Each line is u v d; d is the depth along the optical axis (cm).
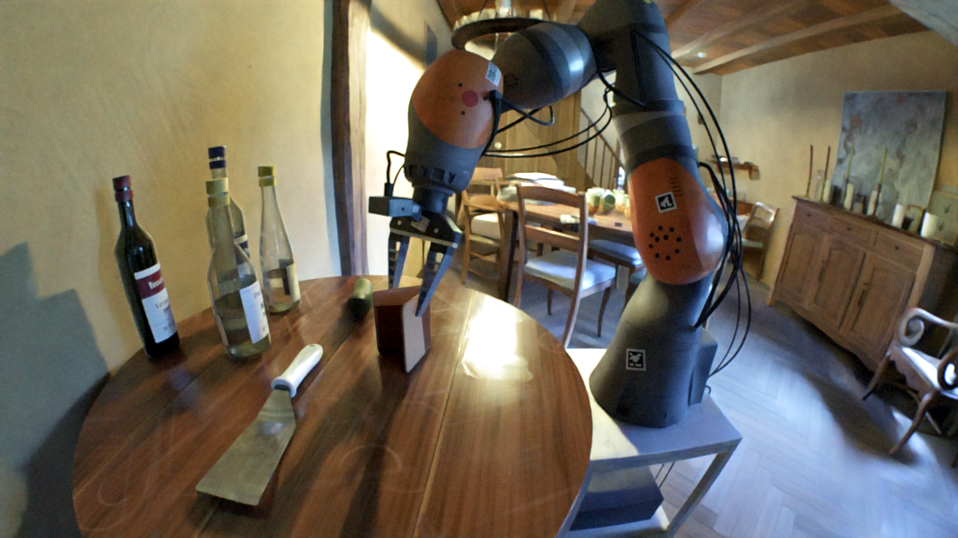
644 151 50.3
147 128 44.4
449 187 45.5
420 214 46.2
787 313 246.0
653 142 49.4
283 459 32.6
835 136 195.8
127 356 45.6
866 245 144.9
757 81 299.8
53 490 25.2
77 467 22.5
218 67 57.9
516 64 46.1
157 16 37.1
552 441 37.7
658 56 45.4
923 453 75.3
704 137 418.6
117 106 36.3
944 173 88.9
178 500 24.4
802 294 214.9
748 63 295.3
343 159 121.5
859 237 151.4
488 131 45.1
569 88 48.5
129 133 40.6
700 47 272.5
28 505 19.9
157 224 51.6
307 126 101.4
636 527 71.8
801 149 247.0
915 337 97.1
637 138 51.6
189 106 53.3
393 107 179.9
